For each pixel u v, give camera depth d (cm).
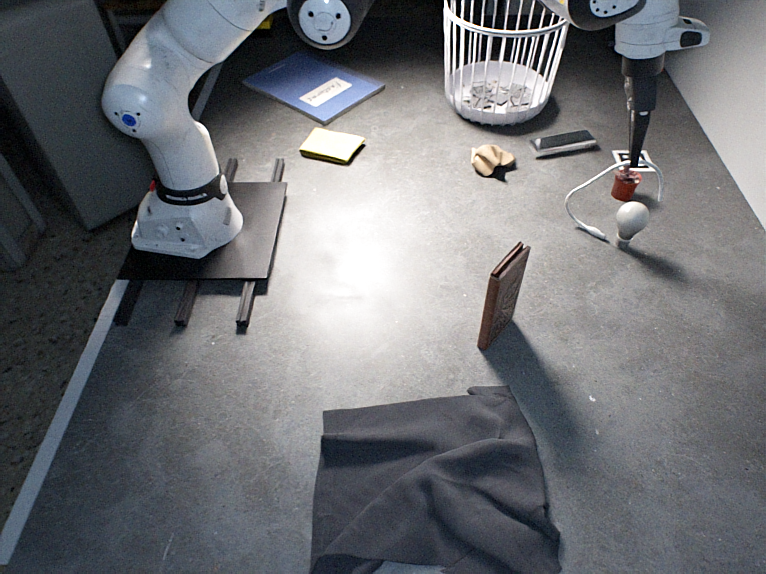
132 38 310.8
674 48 84.5
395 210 122.4
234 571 75.1
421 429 86.8
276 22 185.3
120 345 100.1
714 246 113.1
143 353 98.8
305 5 72.5
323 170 132.3
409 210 122.3
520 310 103.4
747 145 121.8
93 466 85.3
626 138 138.1
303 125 145.0
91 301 210.0
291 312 104.2
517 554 74.3
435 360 96.5
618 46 87.5
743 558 74.8
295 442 87.1
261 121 146.6
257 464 84.9
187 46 81.9
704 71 139.3
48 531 79.1
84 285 215.4
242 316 101.7
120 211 236.3
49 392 184.4
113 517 80.2
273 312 104.3
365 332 100.8
